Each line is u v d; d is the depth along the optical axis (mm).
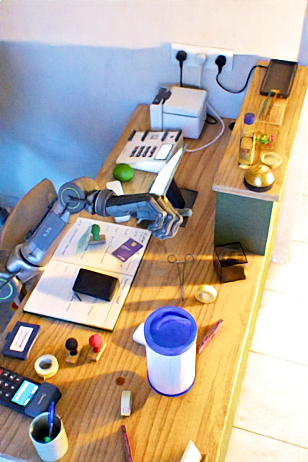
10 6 2106
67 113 2388
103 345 1451
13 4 2096
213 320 1512
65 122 2428
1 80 2372
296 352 2289
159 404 1354
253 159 1582
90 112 2345
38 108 2419
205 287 1521
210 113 2164
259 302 2170
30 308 1546
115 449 1284
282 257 2592
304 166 2192
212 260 1657
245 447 2033
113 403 1359
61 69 2235
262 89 1799
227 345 1458
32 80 2320
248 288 1582
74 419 1336
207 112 2165
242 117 1720
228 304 1547
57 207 1299
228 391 1371
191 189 1874
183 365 1250
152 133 2032
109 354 1451
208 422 1320
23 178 2777
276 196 1479
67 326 1515
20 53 2243
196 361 1429
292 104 1757
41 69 2266
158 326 1240
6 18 2148
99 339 1407
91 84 2241
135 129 2113
